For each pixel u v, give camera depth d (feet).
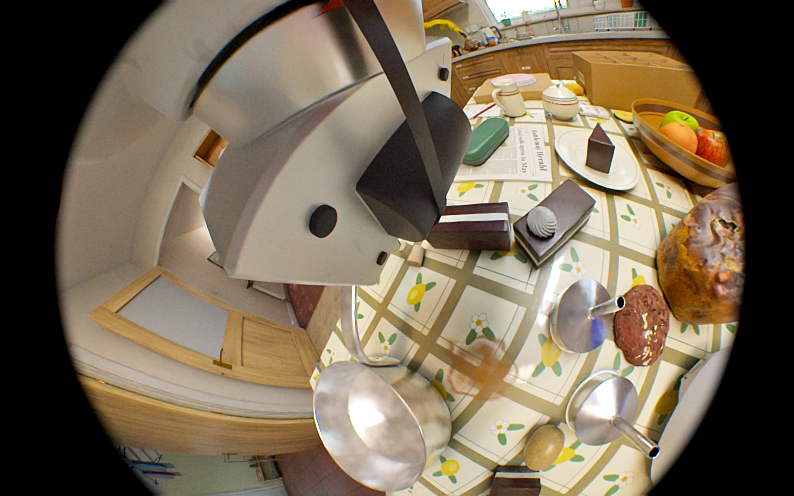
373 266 0.224
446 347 0.628
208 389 0.993
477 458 0.260
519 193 0.698
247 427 1.157
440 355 0.631
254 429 1.270
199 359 1.182
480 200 0.836
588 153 0.364
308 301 6.673
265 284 7.213
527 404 0.311
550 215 0.401
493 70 2.300
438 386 0.555
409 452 0.395
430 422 0.352
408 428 0.484
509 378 0.413
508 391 0.389
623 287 0.219
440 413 0.415
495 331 0.541
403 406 0.564
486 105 1.195
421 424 0.324
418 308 0.796
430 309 0.757
